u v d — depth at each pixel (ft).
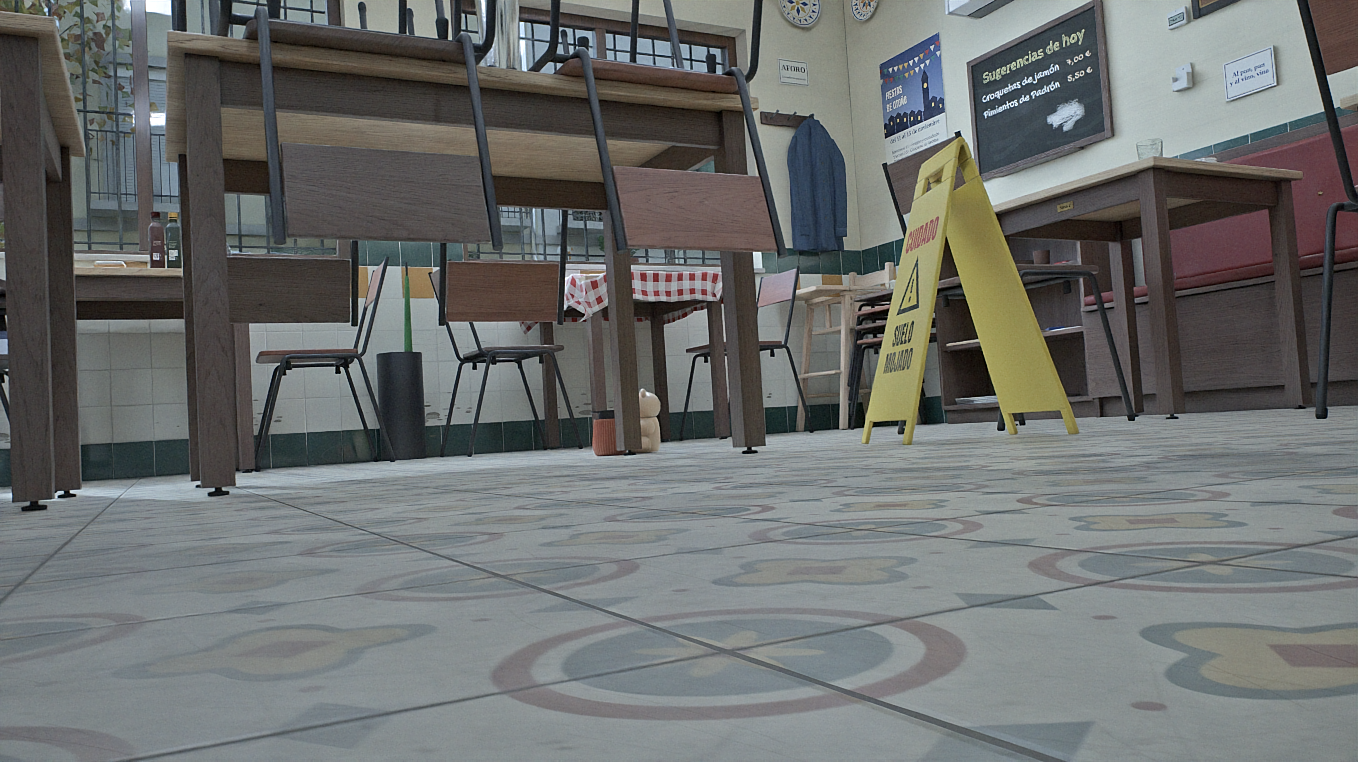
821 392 18.907
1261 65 12.404
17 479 4.833
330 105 5.686
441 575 1.509
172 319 13.561
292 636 1.084
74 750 0.700
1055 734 0.602
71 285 6.697
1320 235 11.552
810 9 19.401
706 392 17.770
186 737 0.715
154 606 1.374
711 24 18.415
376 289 13.427
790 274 16.569
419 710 0.748
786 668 0.805
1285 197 10.260
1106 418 12.016
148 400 13.748
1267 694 0.655
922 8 17.839
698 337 17.777
